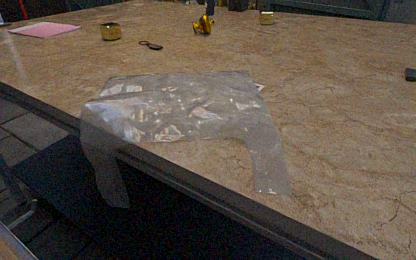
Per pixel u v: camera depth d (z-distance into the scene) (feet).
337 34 3.136
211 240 3.319
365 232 0.907
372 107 1.640
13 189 4.562
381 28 3.353
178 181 1.371
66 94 1.863
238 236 3.361
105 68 2.289
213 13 4.248
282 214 0.981
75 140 5.186
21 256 1.306
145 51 2.684
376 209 0.987
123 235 3.397
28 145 6.385
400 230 0.911
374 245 0.866
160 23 3.802
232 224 3.512
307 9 6.301
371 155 1.251
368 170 1.165
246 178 1.135
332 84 1.938
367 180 1.114
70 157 4.745
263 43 2.863
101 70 2.249
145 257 3.144
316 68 2.214
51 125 7.114
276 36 3.101
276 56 2.491
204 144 1.344
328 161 1.220
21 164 4.603
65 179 4.274
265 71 2.174
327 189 1.075
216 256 3.141
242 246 3.244
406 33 3.128
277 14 4.243
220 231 3.426
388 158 1.231
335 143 1.335
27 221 4.521
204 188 1.185
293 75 2.093
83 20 4.068
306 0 6.247
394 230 0.912
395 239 0.883
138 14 4.425
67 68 2.303
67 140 5.190
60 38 3.172
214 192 1.156
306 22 3.713
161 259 3.120
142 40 3.040
